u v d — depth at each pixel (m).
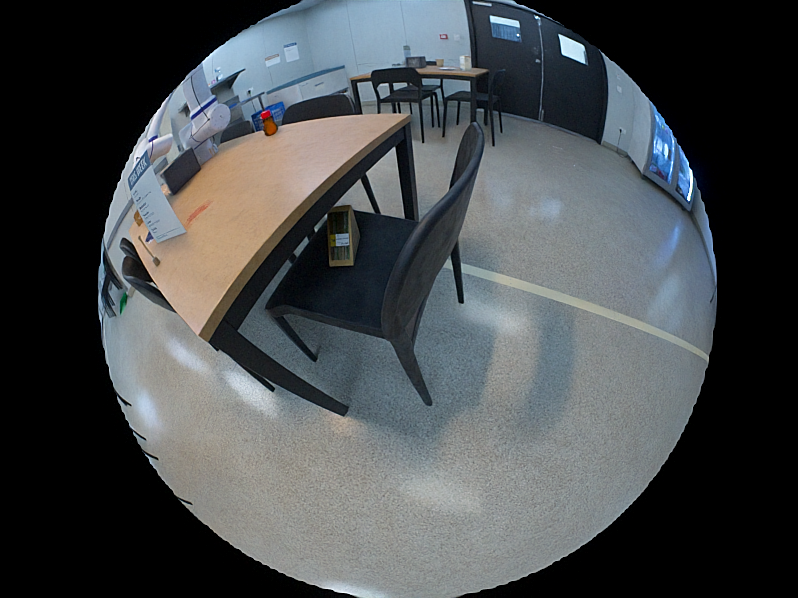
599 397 0.781
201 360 1.044
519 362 0.934
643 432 0.603
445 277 1.207
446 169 1.790
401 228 0.759
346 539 0.567
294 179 0.475
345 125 0.660
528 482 0.652
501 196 1.547
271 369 0.452
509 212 1.447
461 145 0.545
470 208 1.489
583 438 0.701
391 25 1.931
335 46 2.395
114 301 1.597
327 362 1.013
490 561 0.443
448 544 0.540
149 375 0.971
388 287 0.308
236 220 0.420
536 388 0.863
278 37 1.714
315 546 0.527
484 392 0.886
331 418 0.876
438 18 1.667
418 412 0.870
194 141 0.722
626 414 0.696
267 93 2.336
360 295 0.634
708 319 0.708
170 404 0.871
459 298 1.084
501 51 1.914
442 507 0.647
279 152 0.609
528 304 1.079
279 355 1.045
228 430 0.830
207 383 0.966
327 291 0.651
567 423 0.756
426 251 0.298
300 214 0.422
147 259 0.436
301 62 2.524
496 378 0.911
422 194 1.611
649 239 1.250
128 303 1.453
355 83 1.827
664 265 1.101
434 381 0.934
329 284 0.665
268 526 0.557
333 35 2.180
